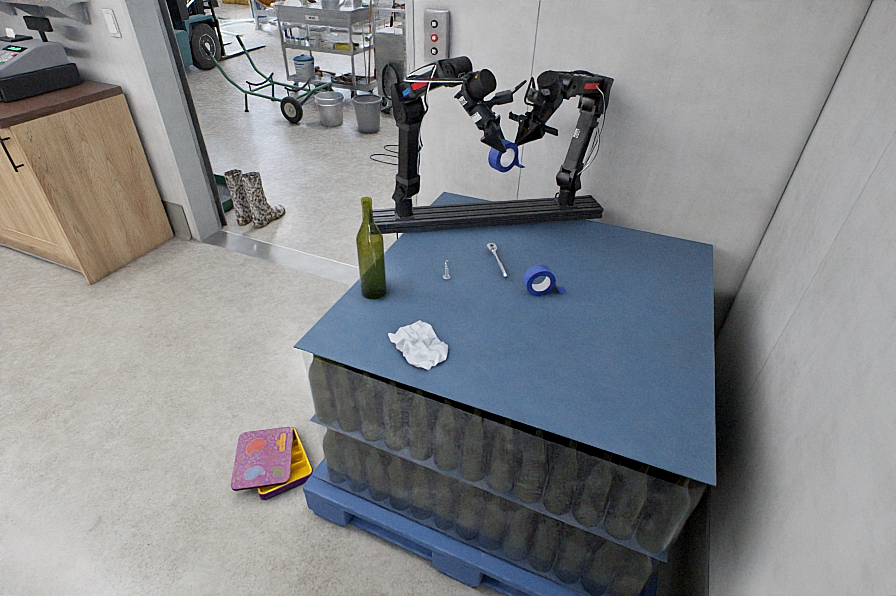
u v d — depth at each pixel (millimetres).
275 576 1618
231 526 1747
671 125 1770
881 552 720
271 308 2709
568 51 1773
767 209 1794
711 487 1623
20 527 1733
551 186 2076
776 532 1070
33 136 2398
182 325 2587
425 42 1928
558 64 1809
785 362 1289
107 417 2113
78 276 2916
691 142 1774
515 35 1814
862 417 866
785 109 1611
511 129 2012
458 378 1245
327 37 8574
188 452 1983
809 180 1506
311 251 3169
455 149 2160
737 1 1512
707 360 1310
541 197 2121
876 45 1276
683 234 1965
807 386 1119
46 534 1715
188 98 2923
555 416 1155
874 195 1055
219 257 3099
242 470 1865
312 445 2018
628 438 1110
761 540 1133
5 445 1996
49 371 2317
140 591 1577
